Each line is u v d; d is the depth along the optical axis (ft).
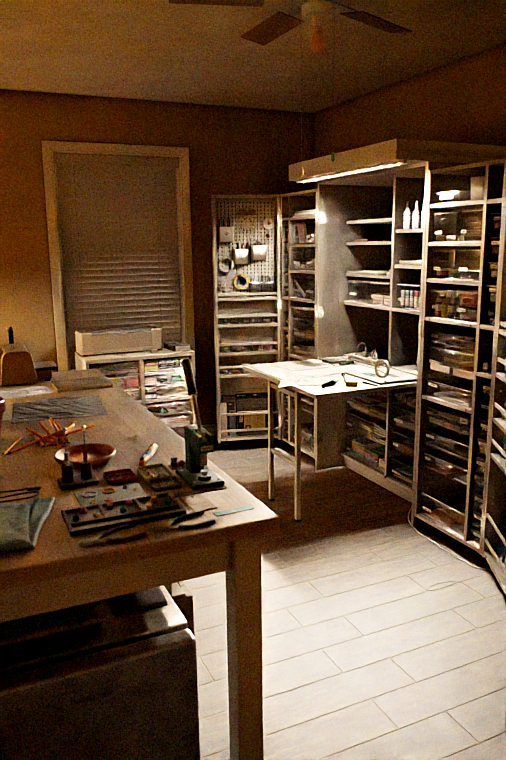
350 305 13.598
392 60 11.543
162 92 13.758
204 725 6.574
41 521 4.331
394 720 6.606
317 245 13.052
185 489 4.973
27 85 12.963
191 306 15.746
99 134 14.179
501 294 8.731
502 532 9.313
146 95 14.010
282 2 8.707
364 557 10.084
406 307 11.857
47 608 4.055
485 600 8.813
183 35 10.032
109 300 15.071
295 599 8.913
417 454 10.776
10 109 13.358
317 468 14.017
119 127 14.326
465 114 11.540
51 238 14.119
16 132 13.486
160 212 15.190
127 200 14.833
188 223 15.332
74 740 4.394
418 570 9.657
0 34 9.824
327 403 13.813
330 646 7.858
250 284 14.646
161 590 5.279
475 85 11.254
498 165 8.798
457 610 8.583
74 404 7.664
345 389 10.419
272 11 9.043
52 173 13.899
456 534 10.164
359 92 13.979
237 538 4.347
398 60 11.546
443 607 8.660
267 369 12.123
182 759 4.794
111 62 11.448
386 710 6.751
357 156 10.429
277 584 9.315
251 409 15.497
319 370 11.952
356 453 14.069
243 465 14.384
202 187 15.363
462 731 6.437
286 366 12.310
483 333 9.269
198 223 15.486
